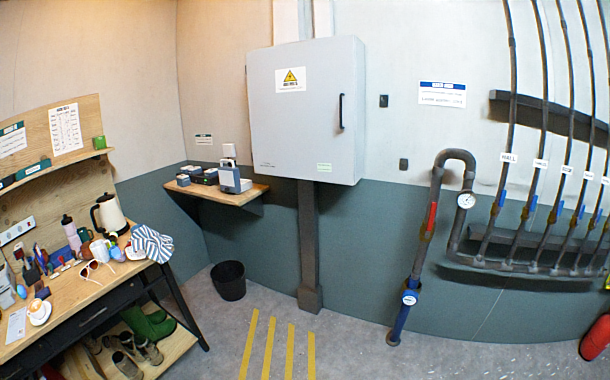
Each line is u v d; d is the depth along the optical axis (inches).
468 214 38.29
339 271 57.52
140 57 48.60
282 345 52.98
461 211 34.23
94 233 40.22
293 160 43.69
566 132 23.37
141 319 38.92
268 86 40.63
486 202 35.87
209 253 84.87
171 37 55.29
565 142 24.05
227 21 47.30
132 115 51.37
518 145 29.84
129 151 52.64
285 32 39.63
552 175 27.33
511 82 24.27
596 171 20.28
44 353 12.33
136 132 53.58
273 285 72.49
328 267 58.73
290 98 39.53
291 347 52.36
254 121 44.76
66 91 32.27
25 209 23.77
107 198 37.95
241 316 62.25
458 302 44.50
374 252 50.88
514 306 37.26
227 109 56.45
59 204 32.46
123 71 45.38
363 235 50.75
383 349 49.69
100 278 27.20
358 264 54.05
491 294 39.83
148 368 34.86
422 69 34.03
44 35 19.72
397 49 34.65
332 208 52.12
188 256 76.22
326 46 33.33
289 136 42.31
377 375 42.73
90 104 36.22
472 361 39.51
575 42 14.87
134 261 32.66
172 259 69.83
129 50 44.83
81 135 35.84
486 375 33.85
